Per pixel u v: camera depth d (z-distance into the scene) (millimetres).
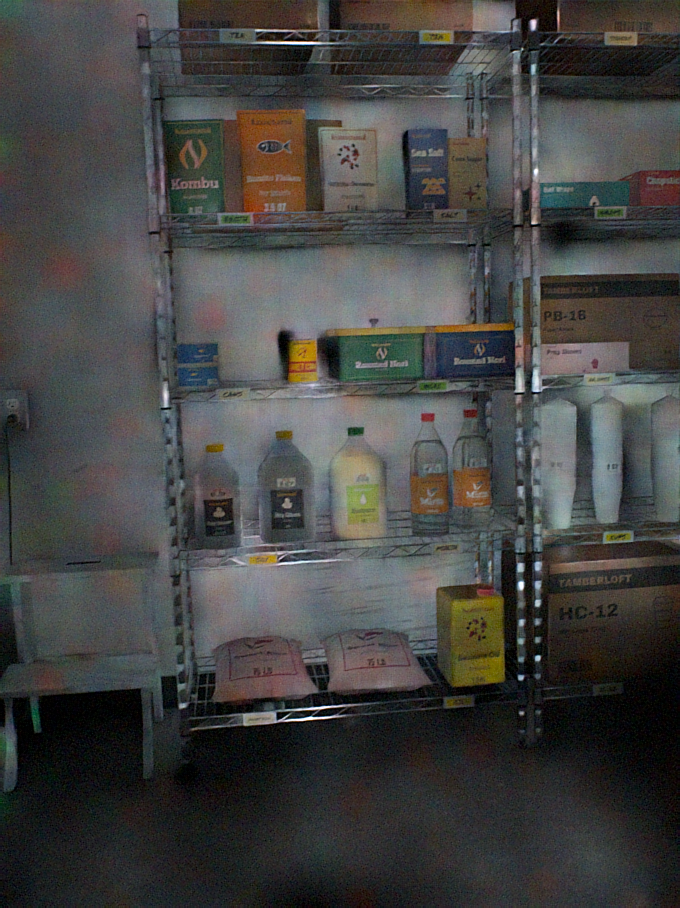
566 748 2323
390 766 2258
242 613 2669
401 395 2648
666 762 2229
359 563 2696
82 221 2473
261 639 2500
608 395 2730
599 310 2417
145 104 2017
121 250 2496
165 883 1797
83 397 2532
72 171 2454
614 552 2391
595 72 2460
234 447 2604
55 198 2457
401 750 2344
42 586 2583
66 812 2087
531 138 2142
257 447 2613
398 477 2678
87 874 1837
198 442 2589
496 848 1880
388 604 2723
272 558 2182
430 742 2384
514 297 2187
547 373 2252
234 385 2341
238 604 2664
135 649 2641
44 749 2422
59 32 2406
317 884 1777
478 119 2577
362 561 2696
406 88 2540
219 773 2252
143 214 2492
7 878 1833
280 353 2588
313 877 1800
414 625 2742
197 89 2469
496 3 2543
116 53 2431
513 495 2731
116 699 2646
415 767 2248
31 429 2525
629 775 2170
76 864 1875
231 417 2592
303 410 2617
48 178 2448
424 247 2603
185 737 2211
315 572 2682
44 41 2404
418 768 2242
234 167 2297
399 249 2594
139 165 2474
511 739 2386
